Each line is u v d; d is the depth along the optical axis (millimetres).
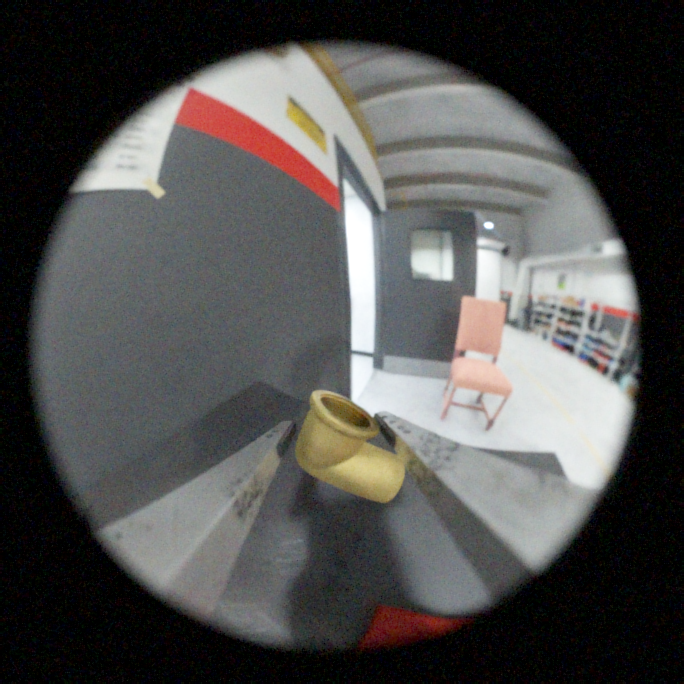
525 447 499
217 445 160
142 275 108
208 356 241
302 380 531
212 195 156
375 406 1394
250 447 53
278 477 131
